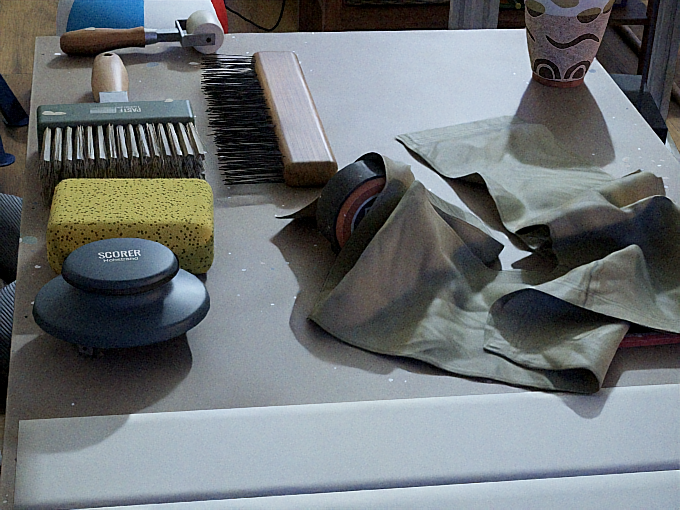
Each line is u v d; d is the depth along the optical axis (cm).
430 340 97.7
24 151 289.1
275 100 127.8
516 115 133.1
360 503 84.0
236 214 114.1
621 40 356.8
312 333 99.6
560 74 138.1
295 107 126.7
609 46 352.9
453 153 124.2
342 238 105.2
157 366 95.4
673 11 269.7
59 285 97.4
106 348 95.6
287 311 102.0
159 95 133.6
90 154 113.9
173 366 95.4
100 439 88.2
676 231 107.7
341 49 145.4
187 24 143.2
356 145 126.1
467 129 129.4
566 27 135.1
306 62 142.0
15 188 275.2
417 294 102.2
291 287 104.8
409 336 98.6
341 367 96.2
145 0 284.0
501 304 101.7
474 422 91.4
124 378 94.0
